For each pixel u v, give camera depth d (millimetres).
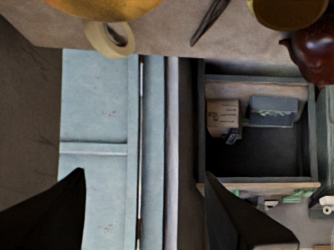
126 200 1394
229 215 132
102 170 1430
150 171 1467
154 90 1521
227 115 2067
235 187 1812
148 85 1522
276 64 2054
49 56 564
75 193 142
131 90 1463
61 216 126
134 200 1398
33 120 516
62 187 134
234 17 431
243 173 2422
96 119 1458
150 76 1529
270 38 473
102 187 1420
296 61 424
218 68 2084
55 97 574
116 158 1446
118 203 1420
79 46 489
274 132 2493
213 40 474
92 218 1397
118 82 1494
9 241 98
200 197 2207
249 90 1977
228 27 449
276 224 129
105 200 1414
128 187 1402
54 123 568
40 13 428
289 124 2312
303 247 2391
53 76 572
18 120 484
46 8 419
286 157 2475
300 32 384
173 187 1502
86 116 1454
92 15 269
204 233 2329
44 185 536
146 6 275
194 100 2052
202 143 1821
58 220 123
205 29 441
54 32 461
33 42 482
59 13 427
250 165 2436
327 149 1923
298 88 1970
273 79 1926
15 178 474
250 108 2091
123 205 1422
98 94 1474
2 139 454
